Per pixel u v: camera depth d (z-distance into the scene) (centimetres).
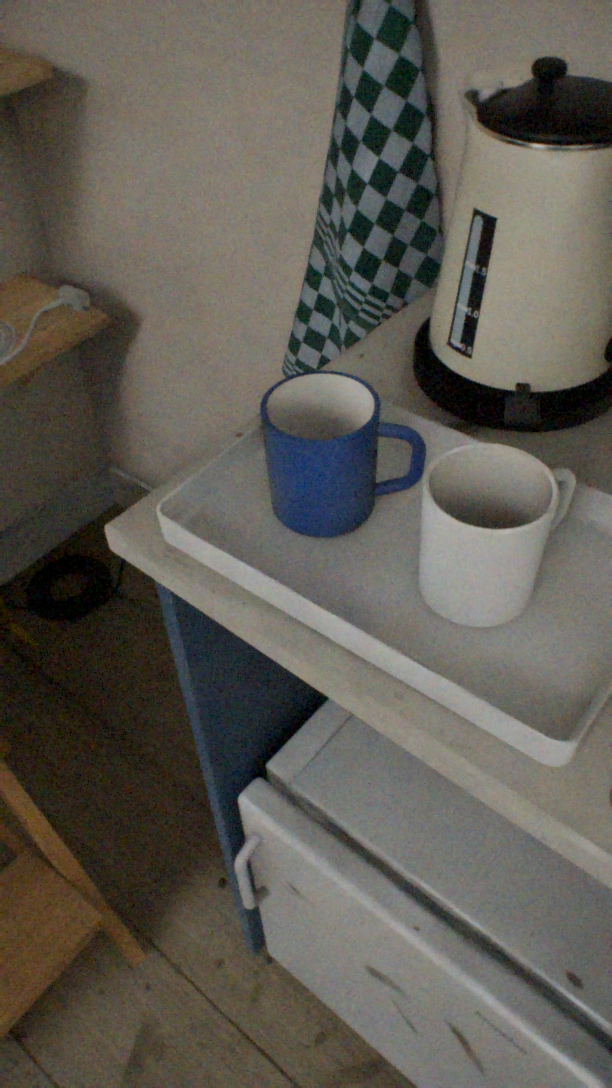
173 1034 120.2
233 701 84.2
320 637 54.8
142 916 131.8
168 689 160.9
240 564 55.7
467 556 49.4
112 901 133.6
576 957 78.3
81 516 190.3
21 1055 119.2
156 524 62.7
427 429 65.7
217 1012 121.9
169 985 124.7
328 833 87.6
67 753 152.2
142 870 136.8
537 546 49.7
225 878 135.4
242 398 142.2
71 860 113.1
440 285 68.1
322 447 53.9
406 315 81.2
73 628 172.2
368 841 86.8
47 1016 122.5
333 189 95.6
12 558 179.8
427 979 83.4
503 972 77.6
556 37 76.8
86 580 181.1
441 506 55.2
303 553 59.7
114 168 129.2
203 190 119.1
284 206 110.7
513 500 54.7
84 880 115.3
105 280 148.8
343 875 84.5
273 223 113.8
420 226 94.0
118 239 139.2
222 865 136.9
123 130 122.8
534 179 56.8
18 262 150.9
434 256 96.9
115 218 136.4
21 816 106.3
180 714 156.9
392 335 78.9
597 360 66.3
